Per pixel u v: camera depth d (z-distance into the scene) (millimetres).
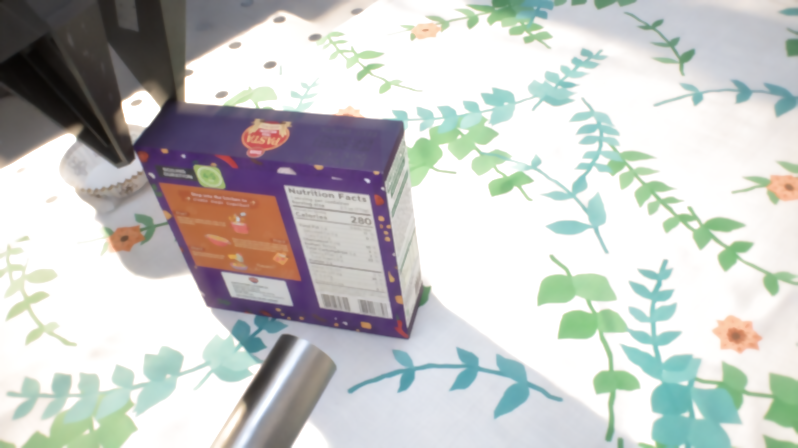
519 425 381
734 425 370
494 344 417
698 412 376
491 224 480
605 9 643
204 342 438
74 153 548
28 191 551
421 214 493
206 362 428
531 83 580
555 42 616
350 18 676
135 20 357
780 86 548
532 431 378
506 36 629
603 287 437
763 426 368
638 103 550
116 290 473
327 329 435
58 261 496
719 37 598
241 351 431
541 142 531
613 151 517
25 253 505
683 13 626
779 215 462
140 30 361
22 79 338
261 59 643
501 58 607
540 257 457
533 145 530
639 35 611
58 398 421
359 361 418
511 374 402
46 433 406
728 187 482
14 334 456
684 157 506
